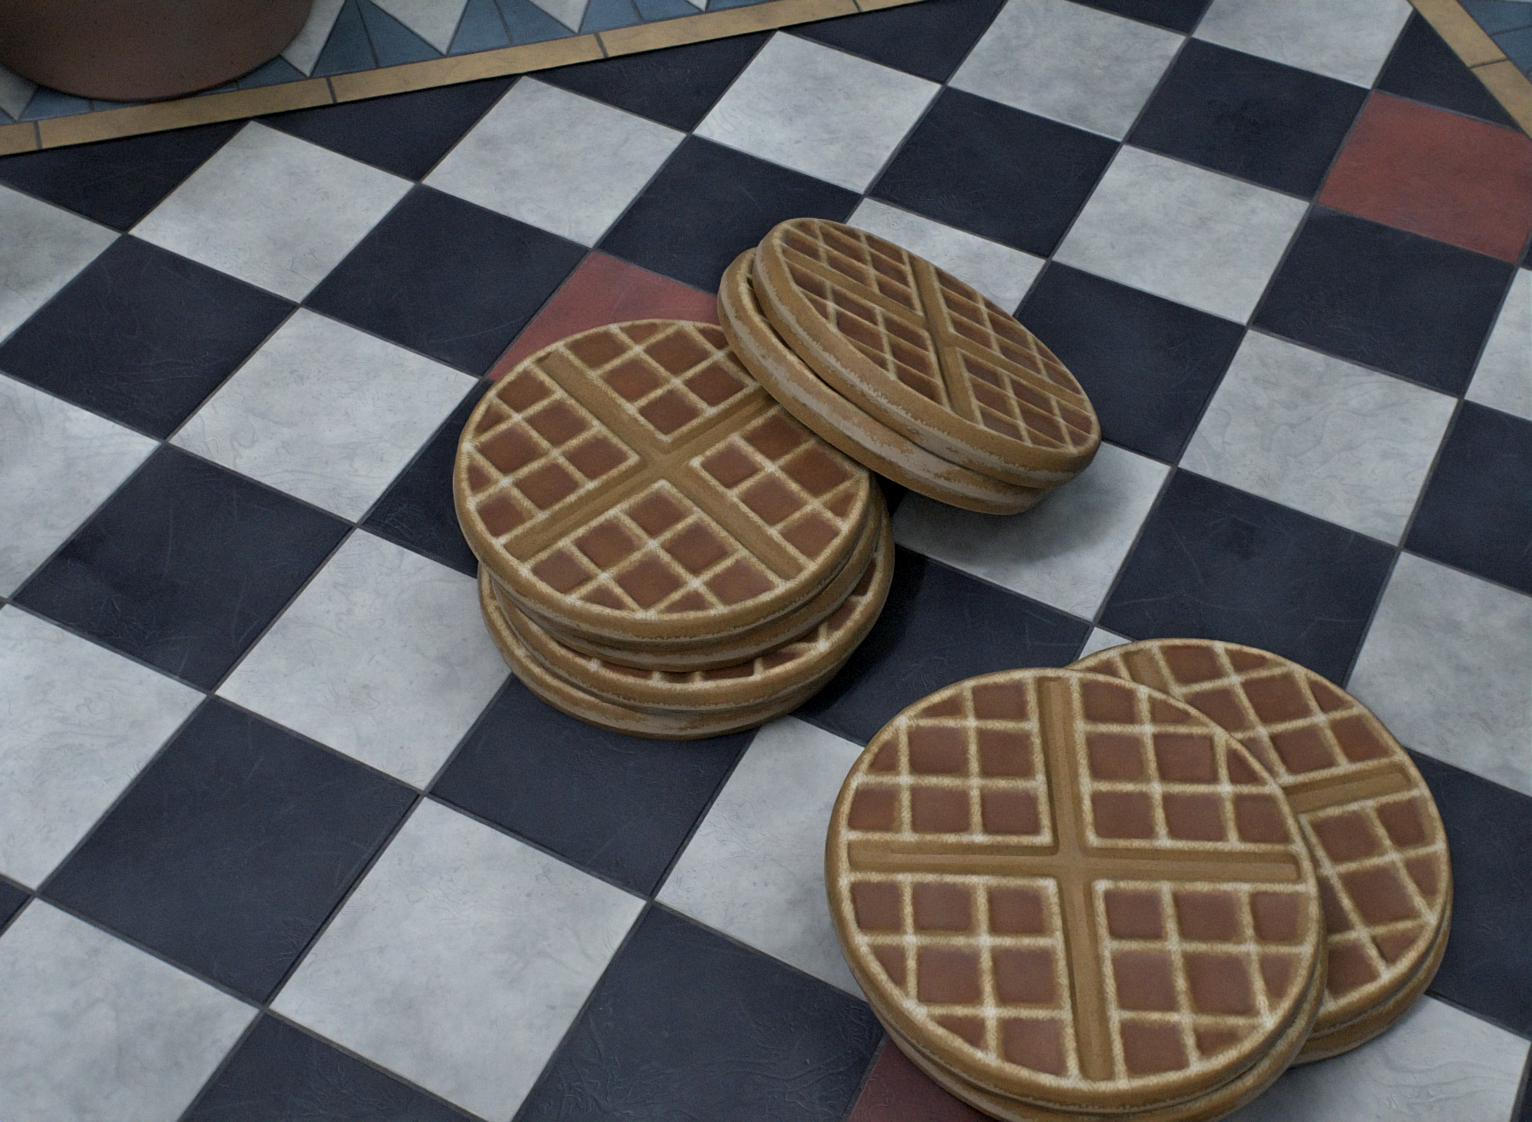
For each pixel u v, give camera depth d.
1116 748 0.729
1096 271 1.001
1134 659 0.804
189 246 0.996
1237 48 1.120
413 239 1.004
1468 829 0.795
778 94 1.086
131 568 0.864
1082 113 1.081
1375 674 0.843
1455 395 0.951
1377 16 1.140
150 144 1.044
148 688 0.823
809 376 0.798
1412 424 0.937
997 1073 0.646
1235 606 0.865
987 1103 0.665
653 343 0.858
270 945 0.749
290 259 0.992
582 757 0.806
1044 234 1.018
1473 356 0.967
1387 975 0.712
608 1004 0.736
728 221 1.019
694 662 0.782
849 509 0.800
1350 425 0.936
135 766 0.799
